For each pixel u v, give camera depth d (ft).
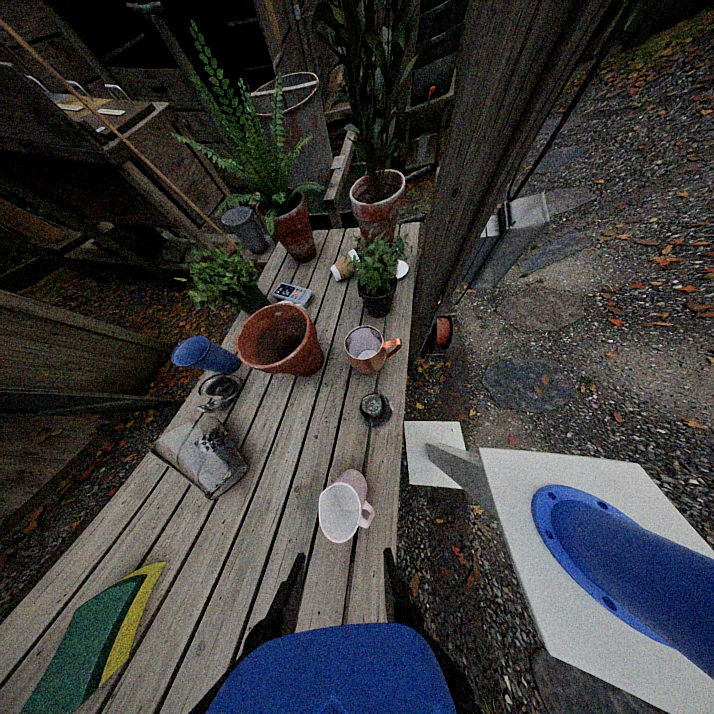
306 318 0.972
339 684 0.243
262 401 1.341
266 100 3.438
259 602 0.886
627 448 2.922
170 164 3.945
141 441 4.298
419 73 5.842
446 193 1.016
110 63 6.882
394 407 1.135
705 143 5.070
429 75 5.848
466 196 1.018
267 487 1.064
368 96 1.119
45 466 4.362
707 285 3.756
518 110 0.808
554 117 6.818
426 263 1.402
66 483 4.130
